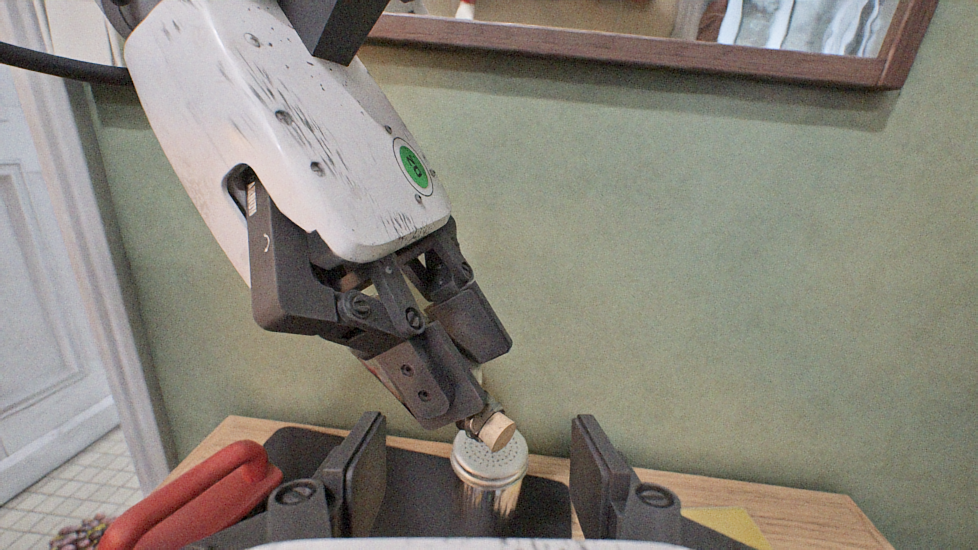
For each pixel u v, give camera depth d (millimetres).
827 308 446
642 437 528
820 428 503
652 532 87
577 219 430
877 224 410
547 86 386
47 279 1089
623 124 393
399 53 385
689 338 471
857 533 465
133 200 459
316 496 97
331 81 151
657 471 523
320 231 124
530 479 487
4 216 997
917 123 375
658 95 382
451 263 197
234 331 514
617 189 416
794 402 492
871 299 439
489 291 468
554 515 445
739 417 506
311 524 87
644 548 74
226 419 535
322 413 552
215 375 542
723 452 527
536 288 462
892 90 366
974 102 365
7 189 989
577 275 453
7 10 384
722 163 399
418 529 415
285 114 126
